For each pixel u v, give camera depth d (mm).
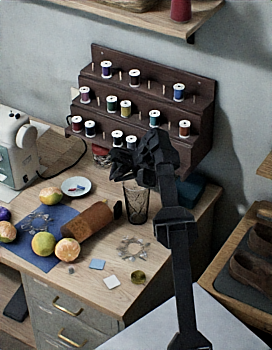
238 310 1881
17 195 2194
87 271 1934
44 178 2242
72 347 2170
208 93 1974
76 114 2149
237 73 1890
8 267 2796
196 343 1503
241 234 2019
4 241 1995
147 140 1752
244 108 1953
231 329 1723
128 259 1966
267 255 1932
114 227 2068
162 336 1711
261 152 2020
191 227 1549
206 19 1701
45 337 2232
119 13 1708
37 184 2231
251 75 1868
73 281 1907
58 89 2358
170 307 1781
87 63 2198
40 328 2211
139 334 1718
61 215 2113
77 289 1885
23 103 2518
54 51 2250
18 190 2210
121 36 2045
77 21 2108
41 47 2273
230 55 1866
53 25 2177
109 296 1863
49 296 2031
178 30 1634
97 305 1848
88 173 2268
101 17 2042
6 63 2428
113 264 1953
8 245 2020
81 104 2125
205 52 1907
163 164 1692
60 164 2308
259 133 1979
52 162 2317
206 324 1736
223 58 1885
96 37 2105
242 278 1852
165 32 1657
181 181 2003
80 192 2186
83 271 1935
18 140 2058
